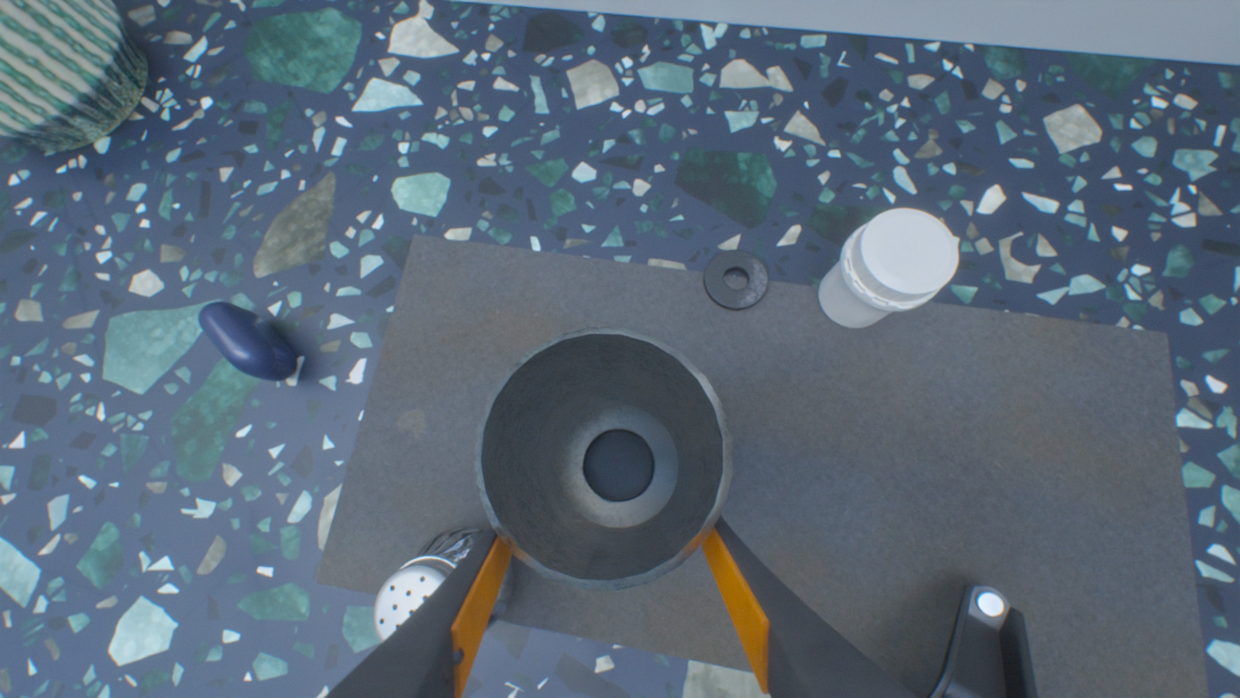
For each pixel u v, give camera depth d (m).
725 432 0.118
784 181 0.358
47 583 0.315
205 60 0.417
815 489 0.301
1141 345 0.312
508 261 0.351
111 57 0.372
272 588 0.307
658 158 0.369
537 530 0.153
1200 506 0.290
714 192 0.359
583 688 0.284
